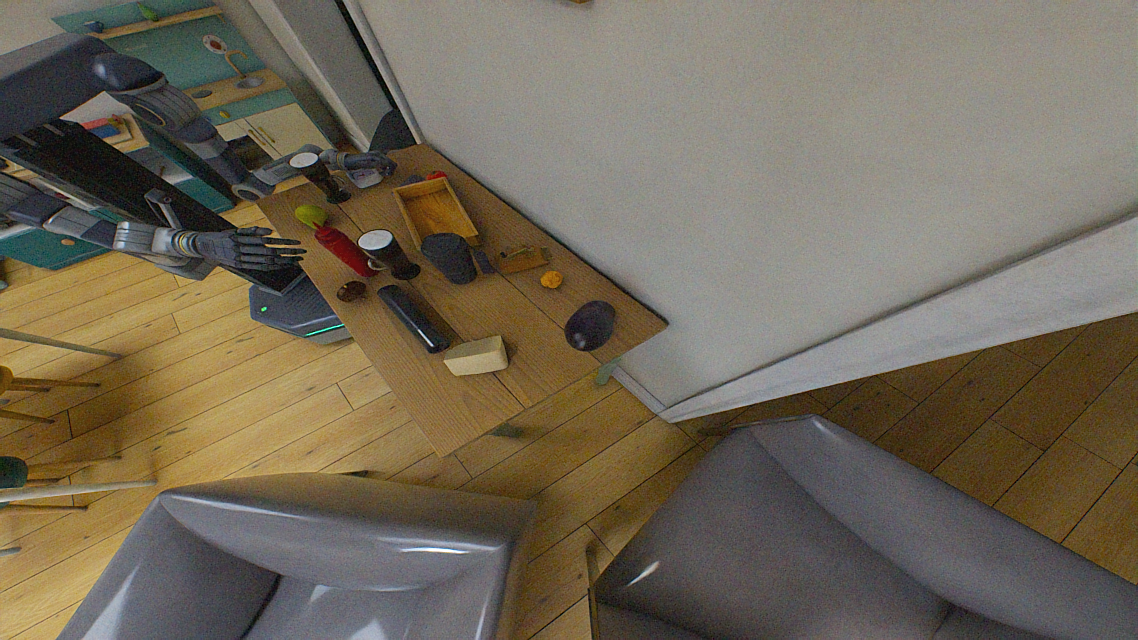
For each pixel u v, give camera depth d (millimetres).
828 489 732
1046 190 232
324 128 2393
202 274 877
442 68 736
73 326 1729
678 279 633
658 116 418
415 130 1134
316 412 1448
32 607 1139
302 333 1441
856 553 760
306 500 688
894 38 234
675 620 729
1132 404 1339
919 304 333
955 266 300
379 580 624
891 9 226
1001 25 200
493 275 848
